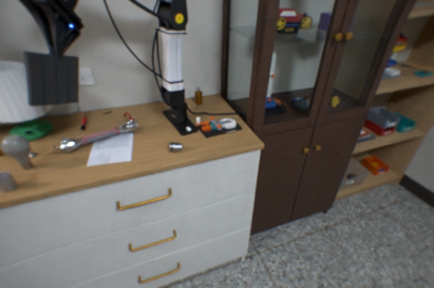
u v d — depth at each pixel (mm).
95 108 1085
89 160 801
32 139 874
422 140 1632
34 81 585
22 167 752
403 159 1757
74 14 600
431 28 1498
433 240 1495
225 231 1107
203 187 914
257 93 909
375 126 1566
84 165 781
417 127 1636
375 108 1605
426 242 1480
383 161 1901
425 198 1713
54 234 782
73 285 930
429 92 1544
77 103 1048
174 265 1099
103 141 887
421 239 1492
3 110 794
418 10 1089
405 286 1278
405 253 1413
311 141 1159
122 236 893
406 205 1693
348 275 1296
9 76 773
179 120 974
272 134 1048
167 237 985
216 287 1228
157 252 1010
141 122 1001
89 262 900
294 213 1436
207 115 1064
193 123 1006
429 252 1433
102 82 1040
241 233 1162
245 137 933
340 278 1282
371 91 1128
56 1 579
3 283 810
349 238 1472
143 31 998
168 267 1090
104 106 1094
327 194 1458
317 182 1355
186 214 956
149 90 1128
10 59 900
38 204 709
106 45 976
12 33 868
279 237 1464
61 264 856
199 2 1017
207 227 1045
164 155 832
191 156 831
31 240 763
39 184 711
